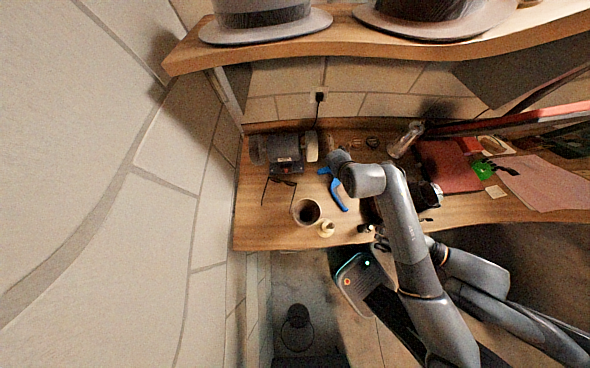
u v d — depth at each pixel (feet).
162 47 0.892
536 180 2.070
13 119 0.450
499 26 0.701
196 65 0.704
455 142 2.288
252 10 0.603
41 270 0.465
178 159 1.096
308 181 2.193
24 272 0.448
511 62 1.187
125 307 0.622
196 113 1.337
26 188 0.448
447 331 0.516
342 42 0.667
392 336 3.328
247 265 2.430
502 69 1.222
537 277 3.816
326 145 2.456
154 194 0.853
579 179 2.059
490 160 2.253
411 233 0.714
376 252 4.307
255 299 2.570
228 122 2.104
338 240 1.840
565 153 2.231
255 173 2.274
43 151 0.470
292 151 1.845
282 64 1.547
